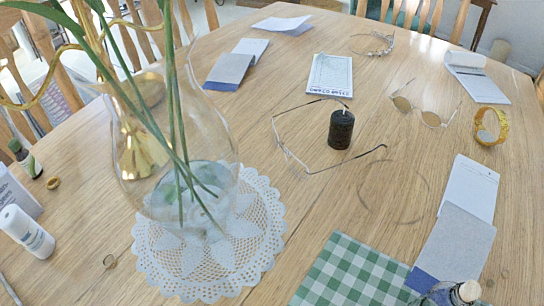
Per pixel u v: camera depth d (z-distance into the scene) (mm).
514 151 377
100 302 237
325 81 512
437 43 676
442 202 313
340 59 577
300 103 471
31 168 344
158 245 289
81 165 381
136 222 311
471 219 270
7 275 239
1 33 380
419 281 247
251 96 490
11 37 3187
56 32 2728
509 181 334
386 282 252
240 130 426
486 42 2220
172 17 777
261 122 438
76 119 470
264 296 252
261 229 305
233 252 285
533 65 2005
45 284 242
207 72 561
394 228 299
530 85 540
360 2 1038
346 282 256
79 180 359
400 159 374
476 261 243
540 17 1699
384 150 388
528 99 492
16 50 3378
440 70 563
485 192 317
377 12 1677
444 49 650
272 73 546
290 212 321
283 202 331
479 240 254
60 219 309
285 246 290
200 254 283
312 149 393
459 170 346
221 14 3107
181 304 244
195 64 591
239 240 295
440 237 267
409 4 953
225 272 270
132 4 653
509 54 2006
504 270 241
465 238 260
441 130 416
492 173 335
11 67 429
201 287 257
